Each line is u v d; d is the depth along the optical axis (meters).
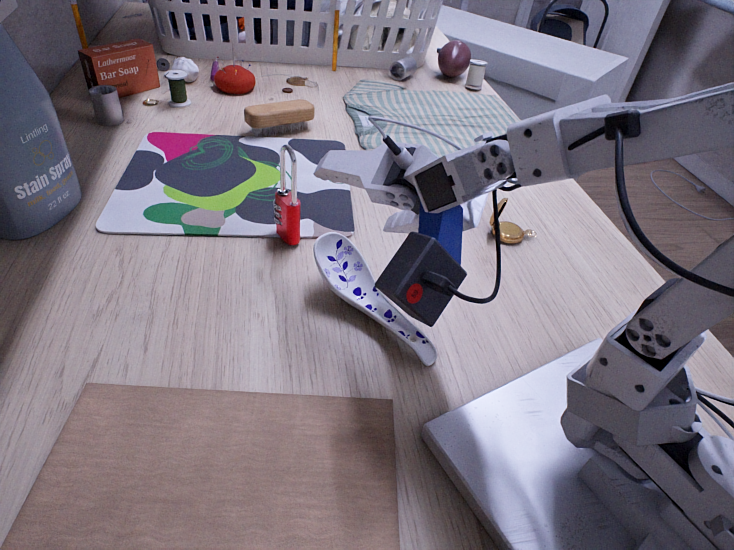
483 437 0.328
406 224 0.390
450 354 0.400
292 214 0.457
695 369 0.413
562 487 0.307
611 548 0.282
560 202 0.599
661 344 0.233
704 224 2.368
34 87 0.422
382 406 0.352
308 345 0.393
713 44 2.627
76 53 0.798
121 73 0.686
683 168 2.813
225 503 0.291
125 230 0.474
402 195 0.332
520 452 0.323
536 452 0.324
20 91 0.408
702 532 0.258
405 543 0.288
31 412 0.327
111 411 0.329
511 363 0.399
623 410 0.263
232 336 0.392
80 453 0.305
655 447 0.266
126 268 0.439
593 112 0.250
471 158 0.281
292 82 0.801
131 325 0.391
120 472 0.299
